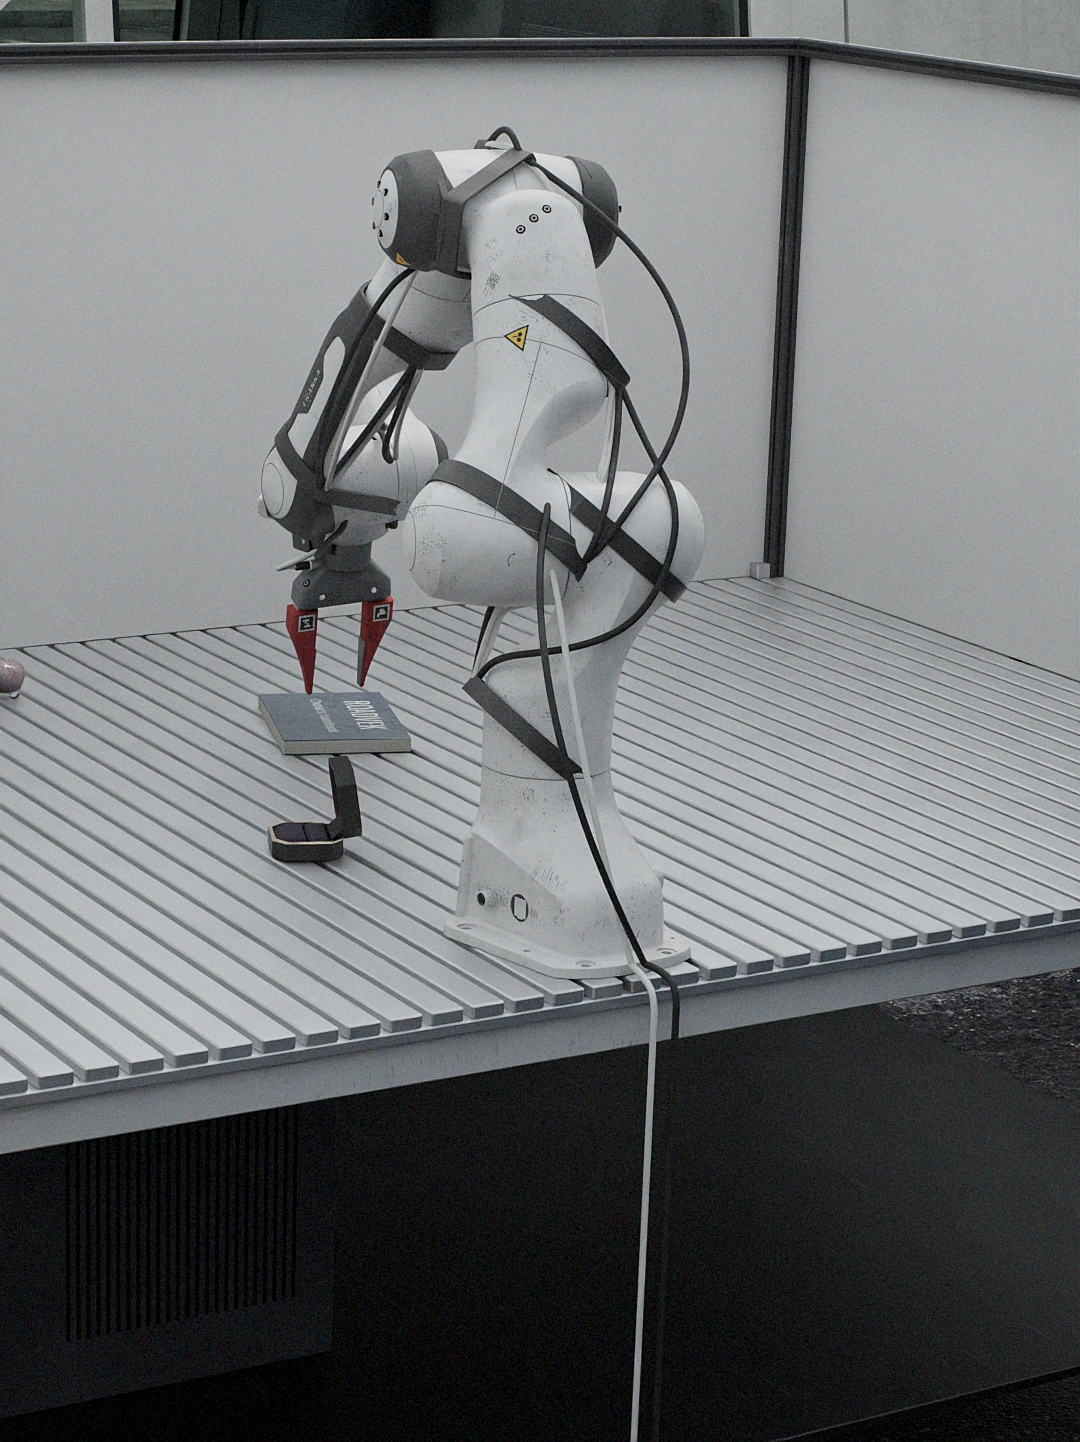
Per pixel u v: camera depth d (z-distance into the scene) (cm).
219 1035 282.0
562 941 300.4
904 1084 417.7
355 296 332.7
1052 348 403.0
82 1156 322.0
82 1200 323.1
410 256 313.0
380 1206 376.6
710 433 444.2
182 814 341.0
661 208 432.8
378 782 354.3
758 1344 346.3
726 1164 391.6
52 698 381.4
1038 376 405.6
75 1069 275.3
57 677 390.2
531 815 304.2
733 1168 390.5
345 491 341.2
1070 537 403.8
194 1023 284.5
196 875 324.6
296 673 395.9
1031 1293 360.2
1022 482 410.1
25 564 400.5
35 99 387.9
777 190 440.8
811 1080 418.0
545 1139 396.9
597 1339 346.2
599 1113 405.3
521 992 294.7
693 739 374.5
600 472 302.5
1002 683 402.8
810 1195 383.7
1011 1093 415.9
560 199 306.9
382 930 309.1
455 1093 409.8
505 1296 355.3
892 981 314.8
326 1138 335.2
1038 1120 407.7
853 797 355.1
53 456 399.2
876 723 383.6
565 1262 364.0
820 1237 372.6
